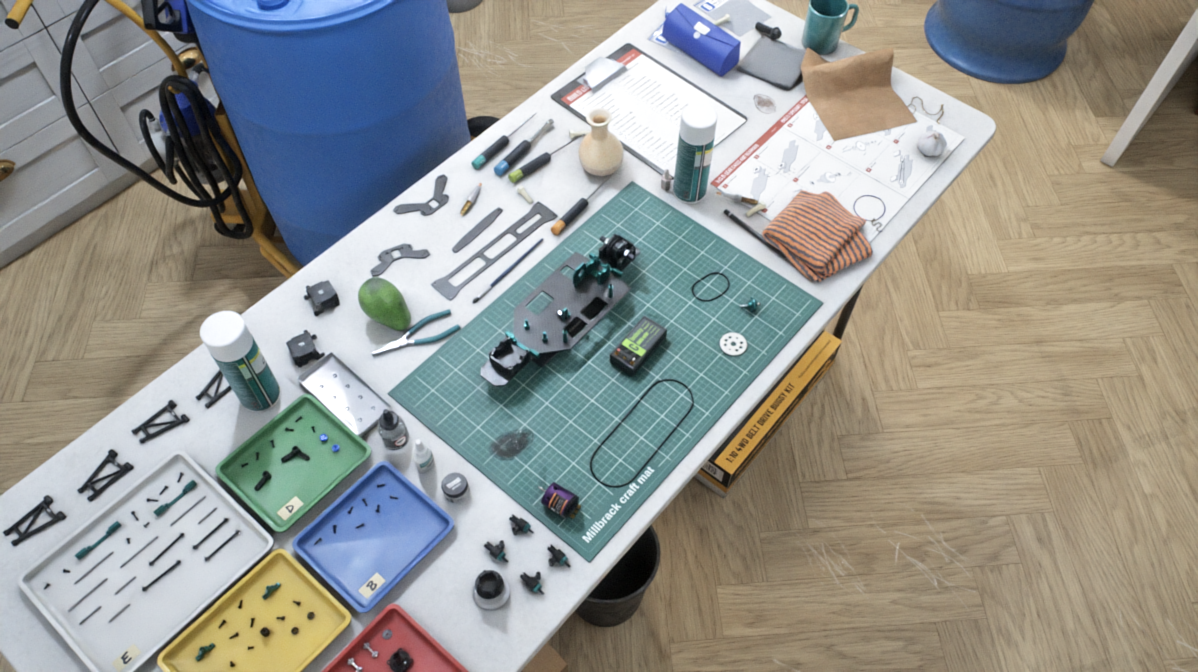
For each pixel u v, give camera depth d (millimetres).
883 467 2231
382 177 2044
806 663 1975
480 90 2922
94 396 2293
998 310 2494
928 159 1764
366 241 1631
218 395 1448
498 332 1528
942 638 2009
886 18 3157
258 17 1718
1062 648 2003
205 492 1361
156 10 1832
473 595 1281
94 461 1389
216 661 1230
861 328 2452
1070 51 3083
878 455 2248
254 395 1399
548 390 1469
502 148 1761
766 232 1621
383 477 1380
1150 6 3222
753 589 2060
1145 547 2133
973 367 2393
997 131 2869
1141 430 2301
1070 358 2414
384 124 1936
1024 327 2465
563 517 1353
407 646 1246
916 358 2404
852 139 1789
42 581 1284
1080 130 2878
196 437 1415
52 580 1285
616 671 1957
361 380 1466
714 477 2127
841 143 1783
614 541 1337
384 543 1324
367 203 2089
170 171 2157
